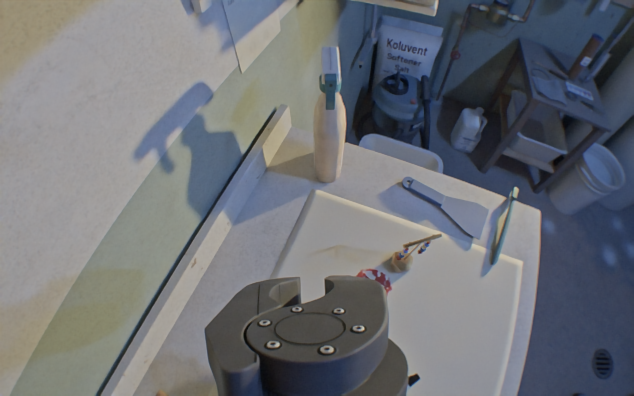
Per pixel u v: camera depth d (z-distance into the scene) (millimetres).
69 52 199
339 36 872
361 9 1033
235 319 96
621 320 807
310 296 457
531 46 1089
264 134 570
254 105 528
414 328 396
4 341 202
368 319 86
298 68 655
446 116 1684
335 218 524
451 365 351
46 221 229
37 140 200
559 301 969
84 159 251
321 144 464
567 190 1103
